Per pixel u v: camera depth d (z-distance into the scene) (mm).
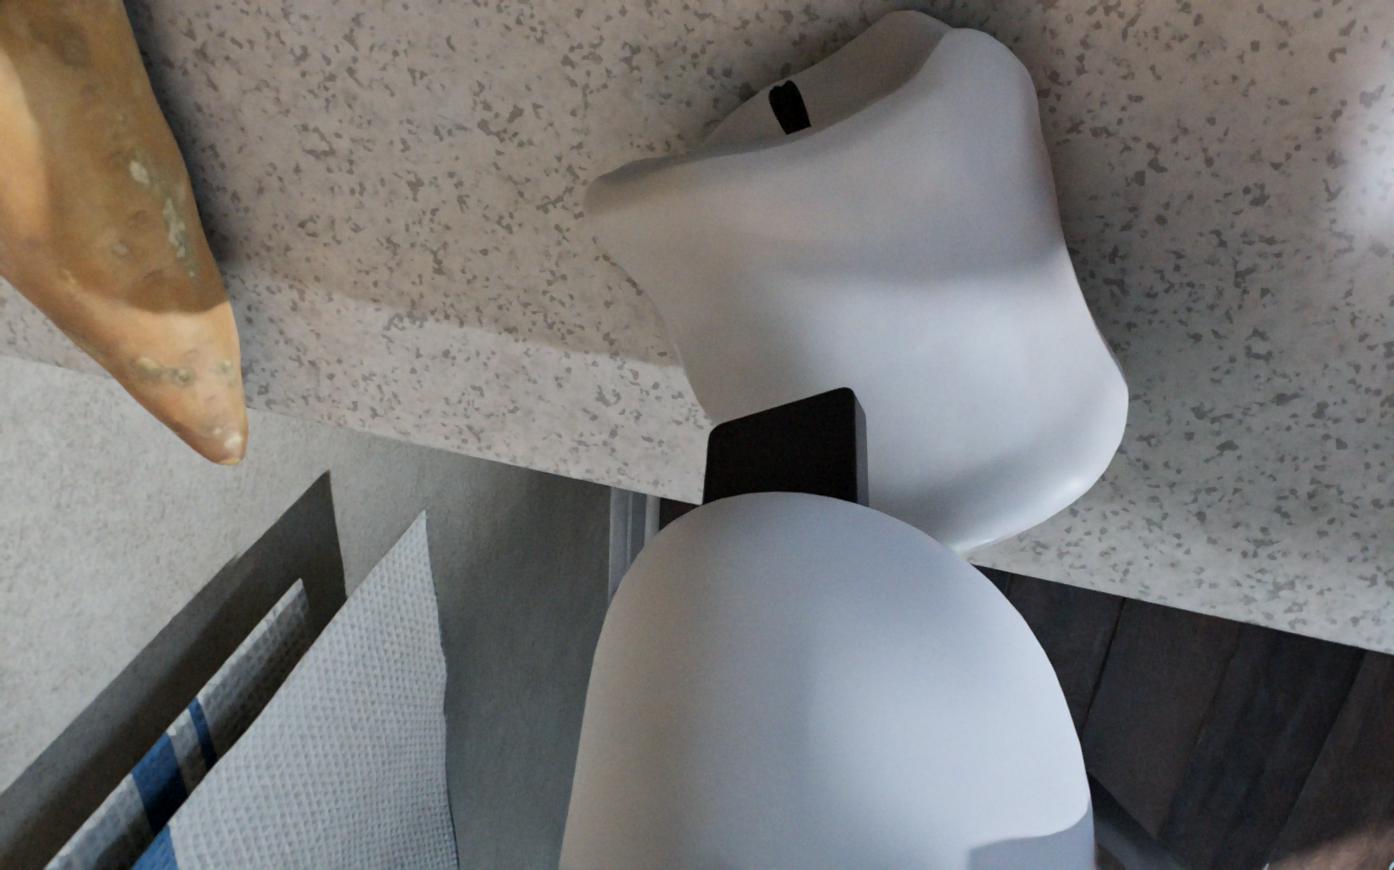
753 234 171
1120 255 231
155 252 257
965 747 107
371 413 303
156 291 259
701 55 233
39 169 238
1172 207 224
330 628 586
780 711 103
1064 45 215
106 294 254
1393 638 257
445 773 780
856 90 205
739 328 183
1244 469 247
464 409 294
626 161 249
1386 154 209
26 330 321
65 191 241
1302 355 231
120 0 246
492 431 295
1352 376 231
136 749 578
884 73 204
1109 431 191
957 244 174
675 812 98
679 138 243
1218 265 227
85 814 551
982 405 183
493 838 1161
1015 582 1378
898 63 203
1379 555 248
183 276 263
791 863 93
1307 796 1421
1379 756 1365
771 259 172
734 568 114
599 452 290
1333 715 1353
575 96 245
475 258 271
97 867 489
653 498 1442
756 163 170
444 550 902
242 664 569
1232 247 225
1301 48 205
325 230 278
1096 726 1453
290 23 254
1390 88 204
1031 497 183
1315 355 231
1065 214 230
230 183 279
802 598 111
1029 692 120
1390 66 202
